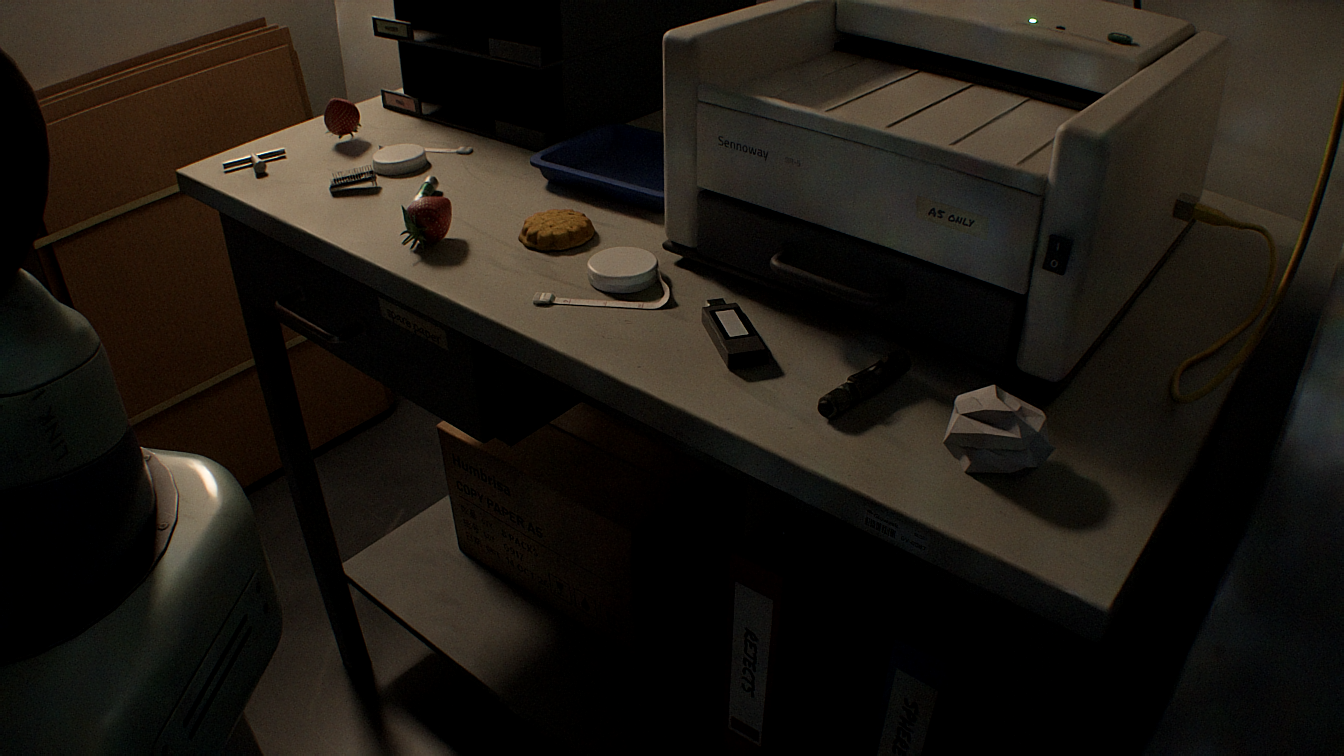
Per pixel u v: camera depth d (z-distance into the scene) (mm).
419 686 1347
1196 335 661
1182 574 1104
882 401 599
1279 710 668
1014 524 506
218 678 417
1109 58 629
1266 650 657
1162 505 514
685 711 1107
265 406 1680
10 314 345
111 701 352
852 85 698
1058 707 1089
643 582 1121
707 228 706
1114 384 611
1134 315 684
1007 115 650
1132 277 649
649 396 610
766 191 662
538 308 696
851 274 641
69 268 1385
